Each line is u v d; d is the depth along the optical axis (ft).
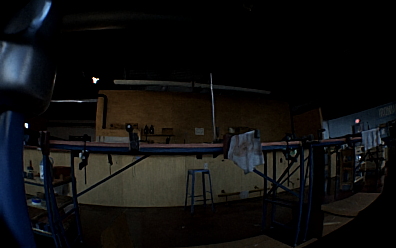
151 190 11.608
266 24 13.853
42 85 1.233
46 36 1.261
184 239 6.368
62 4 9.558
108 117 18.937
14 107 1.014
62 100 19.717
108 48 17.364
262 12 12.514
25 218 1.001
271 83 27.778
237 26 10.549
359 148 9.587
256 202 11.528
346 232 3.968
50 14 1.219
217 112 21.768
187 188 11.295
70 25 8.507
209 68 23.092
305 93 30.722
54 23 1.339
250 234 6.354
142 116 19.791
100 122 18.650
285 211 8.535
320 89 28.421
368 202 5.507
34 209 6.787
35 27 1.069
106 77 24.240
